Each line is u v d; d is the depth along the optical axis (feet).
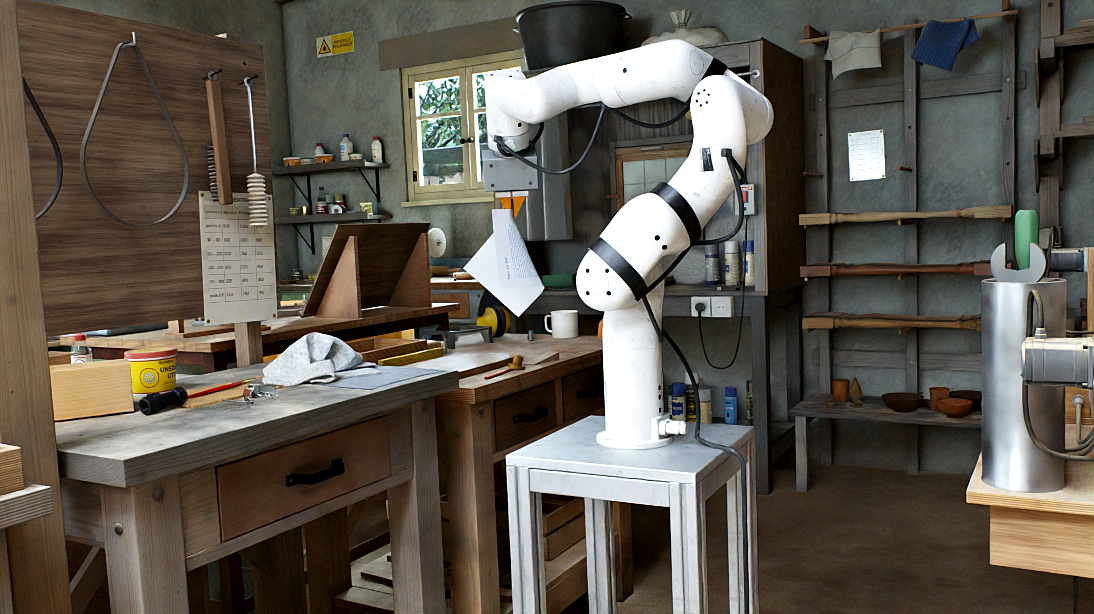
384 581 7.903
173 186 6.297
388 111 17.393
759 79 11.712
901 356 13.028
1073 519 4.055
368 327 8.971
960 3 12.264
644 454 4.516
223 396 5.548
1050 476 4.034
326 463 5.401
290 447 5.151
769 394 12.260
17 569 4.108
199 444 4.451
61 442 4.506
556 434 5.034
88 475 4.239
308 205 18.689
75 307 5.686
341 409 5.314
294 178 18.814
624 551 9.006
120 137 5.944
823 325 12.517
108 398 5.138
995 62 12.122
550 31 13.348
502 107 5.156
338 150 18.130
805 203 13.573
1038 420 4.008
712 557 10.094
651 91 4.618
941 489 12.198
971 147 12.369
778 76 12.277
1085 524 4.033
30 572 4.159
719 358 14.501
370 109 17.612
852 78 13.060
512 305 5.833
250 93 6.745
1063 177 11.857
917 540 10.344
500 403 7.041
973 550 9.968
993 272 4.102
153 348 5.955
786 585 9.239
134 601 4.358
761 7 13.617
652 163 14.019
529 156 5.377
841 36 12.209
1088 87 11.619
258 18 17.984
